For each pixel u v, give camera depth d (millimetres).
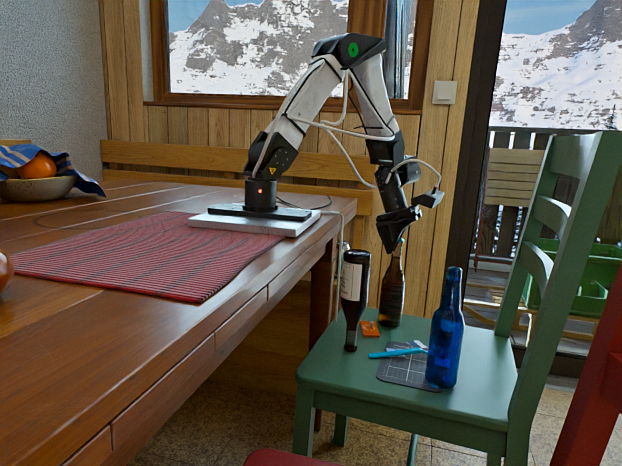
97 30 1860
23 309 409
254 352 1548
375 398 812
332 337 1029
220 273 528
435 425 799
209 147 1799
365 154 1691
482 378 883
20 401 275
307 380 850
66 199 1008
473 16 1489
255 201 814
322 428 1394
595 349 505
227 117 1804
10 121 1523
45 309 411
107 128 1967
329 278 1245
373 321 1115
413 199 1022
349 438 1354
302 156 1703
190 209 961
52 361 322
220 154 1793
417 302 1760
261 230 748
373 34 1655
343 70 858
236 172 1847
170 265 554
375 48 880
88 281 480
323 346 982
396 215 1031
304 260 753
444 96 1549
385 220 1068
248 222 768
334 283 1393
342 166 1669
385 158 1009
